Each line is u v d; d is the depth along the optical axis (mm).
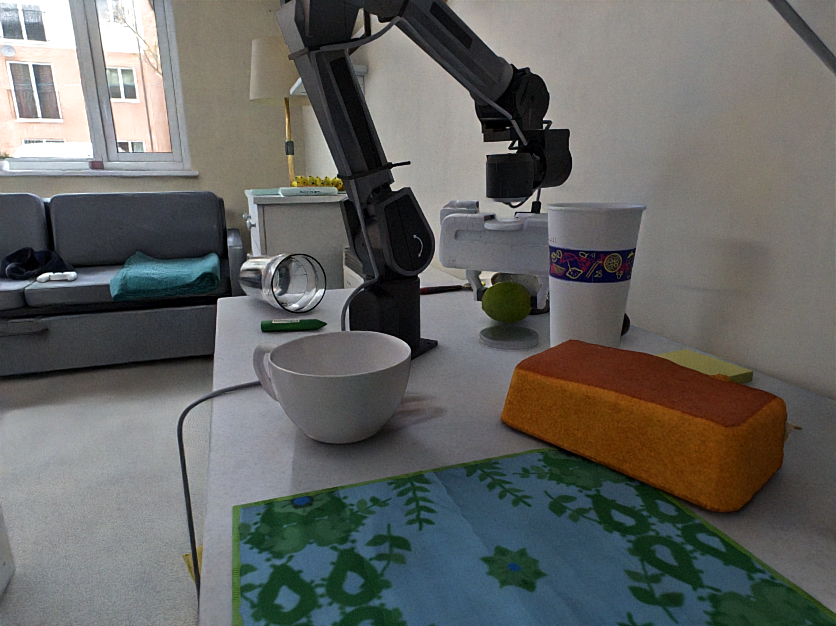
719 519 326
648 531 313
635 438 357
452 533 312
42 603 1250
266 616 256
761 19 544
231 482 367
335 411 383
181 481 1729
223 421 456
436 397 501
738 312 596
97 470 1798
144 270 2733
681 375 392
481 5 1095
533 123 652
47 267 2762
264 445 416
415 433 433
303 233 1900
